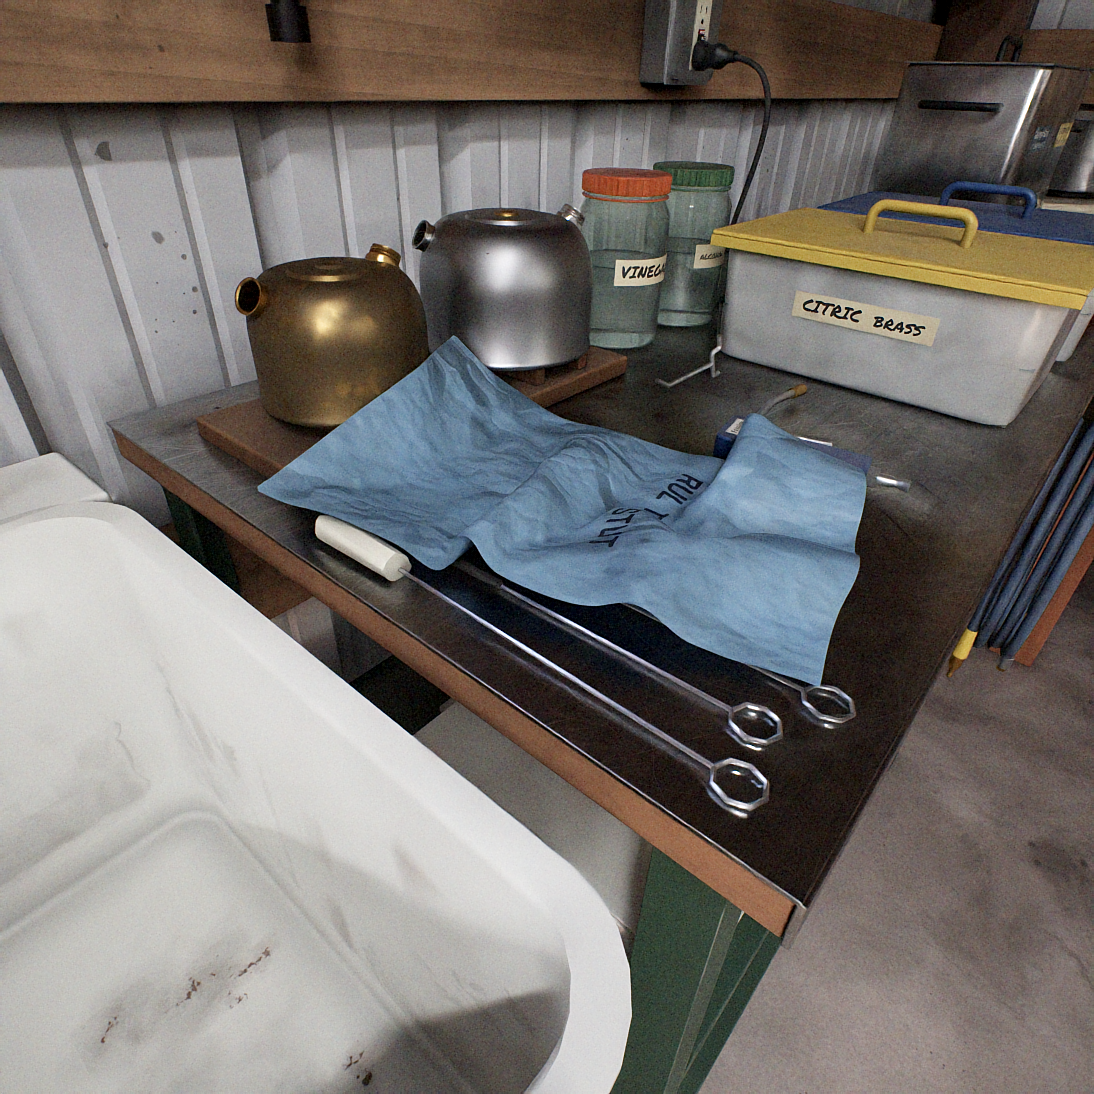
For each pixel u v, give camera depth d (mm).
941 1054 957
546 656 353
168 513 678
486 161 804
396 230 749
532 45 744
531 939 264
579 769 315
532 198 882
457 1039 400
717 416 610
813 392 663
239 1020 493
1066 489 959
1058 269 568
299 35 518
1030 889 1157
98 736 533
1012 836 1238
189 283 610
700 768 298
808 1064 943
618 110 943
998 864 1193
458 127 769
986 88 888
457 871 286
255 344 479
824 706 330
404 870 332
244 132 614
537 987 280
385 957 432
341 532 412
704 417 607
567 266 570
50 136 500
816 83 1247
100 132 521
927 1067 943
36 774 507
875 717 325
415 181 743
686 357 736
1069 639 1686
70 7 453
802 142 1374
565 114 869
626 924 535
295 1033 488
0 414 542
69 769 525
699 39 863
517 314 567
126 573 460
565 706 325
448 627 369
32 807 514
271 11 508
